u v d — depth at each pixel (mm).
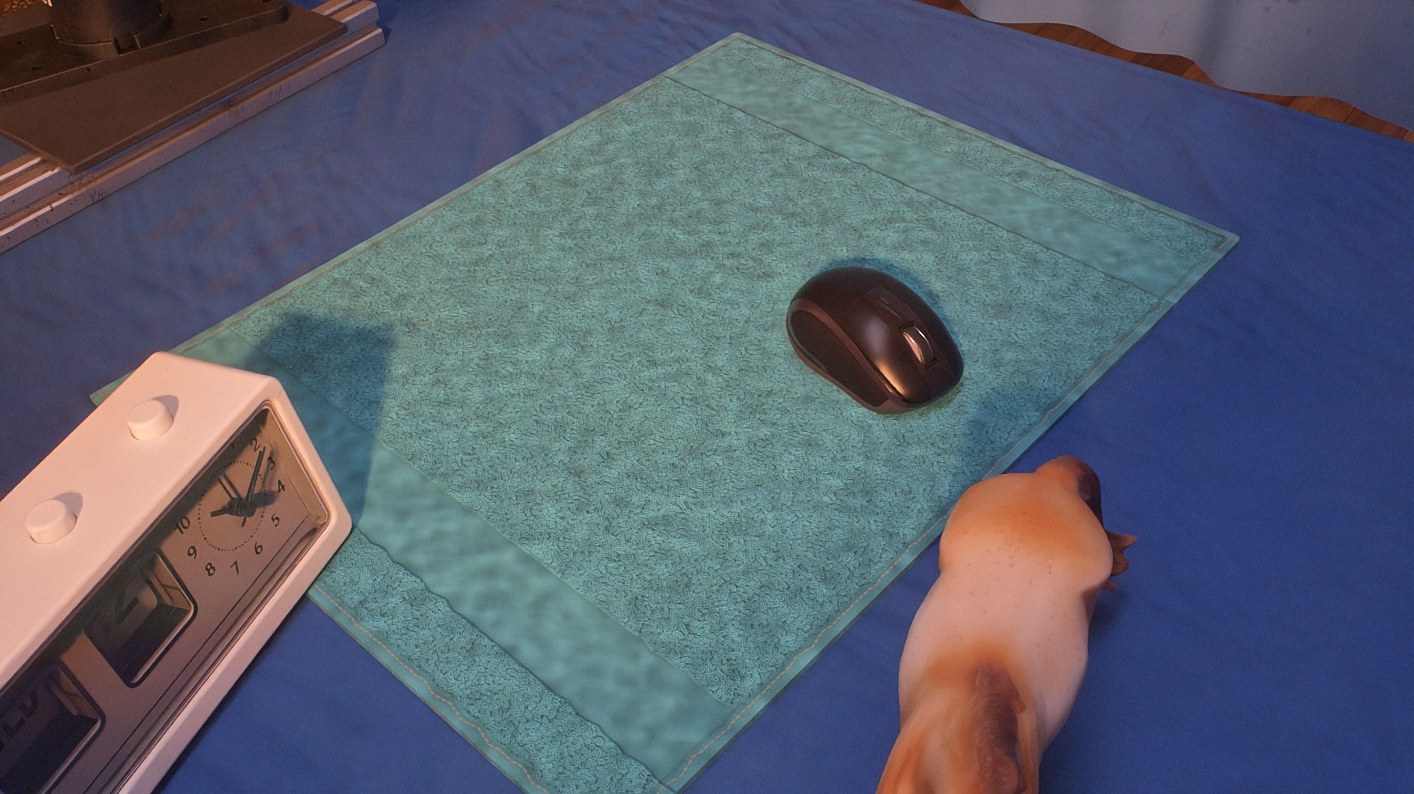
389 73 835
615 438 577
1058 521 372
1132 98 782
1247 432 573
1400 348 610
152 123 728
